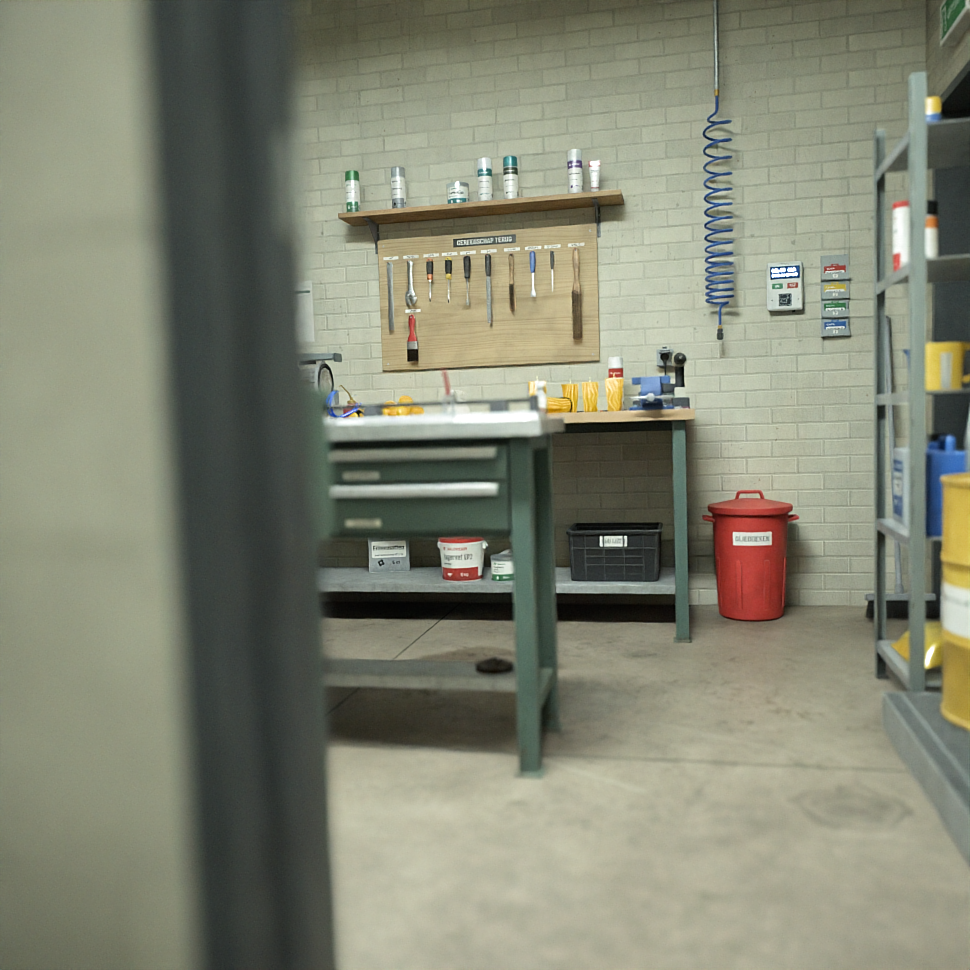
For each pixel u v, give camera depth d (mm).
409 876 1761
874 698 2753
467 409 4190
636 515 4218
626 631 3721
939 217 3682
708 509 3919
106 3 565
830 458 4021
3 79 583
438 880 1741
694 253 4074
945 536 2247
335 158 4386
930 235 2612
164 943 608
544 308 4212
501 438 2221
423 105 4277
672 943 1508
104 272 579
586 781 2194
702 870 1747
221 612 567
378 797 2140
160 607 589
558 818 1995
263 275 605
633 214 4116
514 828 1953
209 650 571
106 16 565
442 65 4244
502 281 4243
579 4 4094
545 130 4168
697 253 4071
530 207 4114
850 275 3946
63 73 574
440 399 4370
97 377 586
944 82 3559
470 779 2230
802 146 3946
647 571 3807
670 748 2394
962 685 2189
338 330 4450
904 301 3909
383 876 1764
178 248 554
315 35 4359
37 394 596
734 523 3797
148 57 549
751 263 4027
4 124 586
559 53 4129
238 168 587
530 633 2211
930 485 2482
